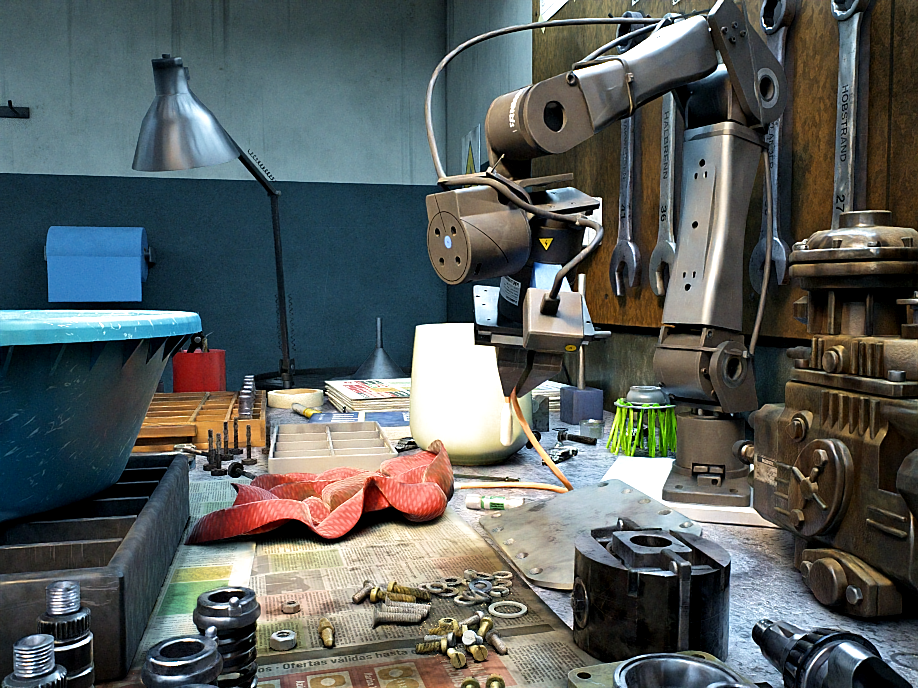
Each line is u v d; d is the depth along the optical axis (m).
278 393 1.477
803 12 0.861
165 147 1.152
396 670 0.431
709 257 0.771
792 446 0.574
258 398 1.365
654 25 0.797
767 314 0.930
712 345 0.766
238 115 2.473
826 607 0.520
